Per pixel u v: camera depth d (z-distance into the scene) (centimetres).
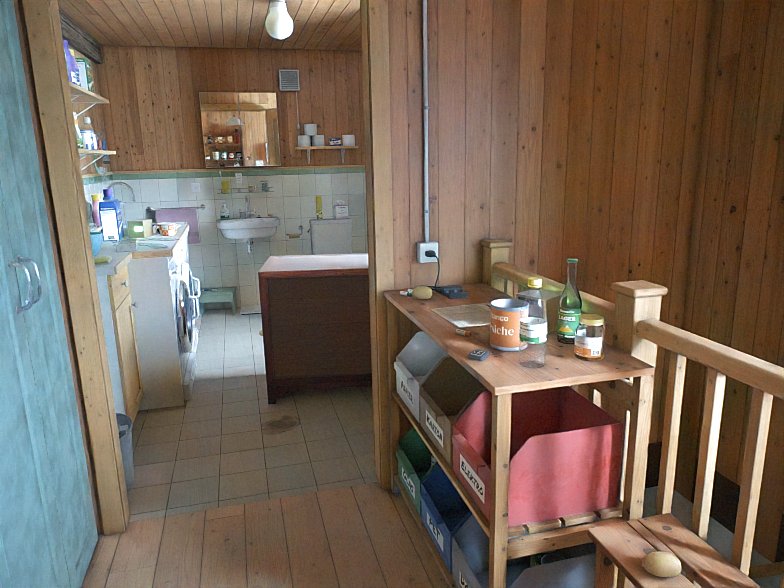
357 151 551.4
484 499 150.5
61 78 185.9
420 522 210.0
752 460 119.1
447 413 204.0
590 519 150.7
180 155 513.0
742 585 119.5
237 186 523.3
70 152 190.7
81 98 367.2
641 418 143.9
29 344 164.5
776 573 222.2
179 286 343.8
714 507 259.9
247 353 422.6
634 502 149.3
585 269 250.2
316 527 222.6
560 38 224.9
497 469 136.4
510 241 228.9
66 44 341.7
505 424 134.2
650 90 239.5
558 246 244.4
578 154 237.6
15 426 150.4
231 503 239.3
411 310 197.0
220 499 242.3
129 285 313.2
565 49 226.4
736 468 246.2
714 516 260.3
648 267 258.1
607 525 139.6
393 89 213.0
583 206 243.3
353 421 310.6
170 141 508.5
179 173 515.3
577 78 230.3
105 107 490.2
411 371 231.5
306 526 223.3
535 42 222.8
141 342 322.5
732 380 244.5
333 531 219.9
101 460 213.9
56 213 192.5
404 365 230.1
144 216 515.7
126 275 307.3
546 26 222.6
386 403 238.2
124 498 224.5
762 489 234.3
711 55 241.5
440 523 185.6
